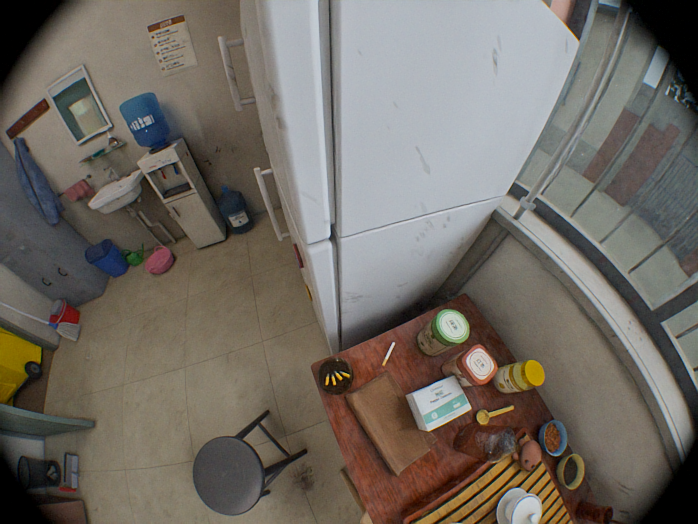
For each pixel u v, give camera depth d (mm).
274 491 710
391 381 495
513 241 478
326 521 629
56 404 692
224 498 423
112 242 1400
